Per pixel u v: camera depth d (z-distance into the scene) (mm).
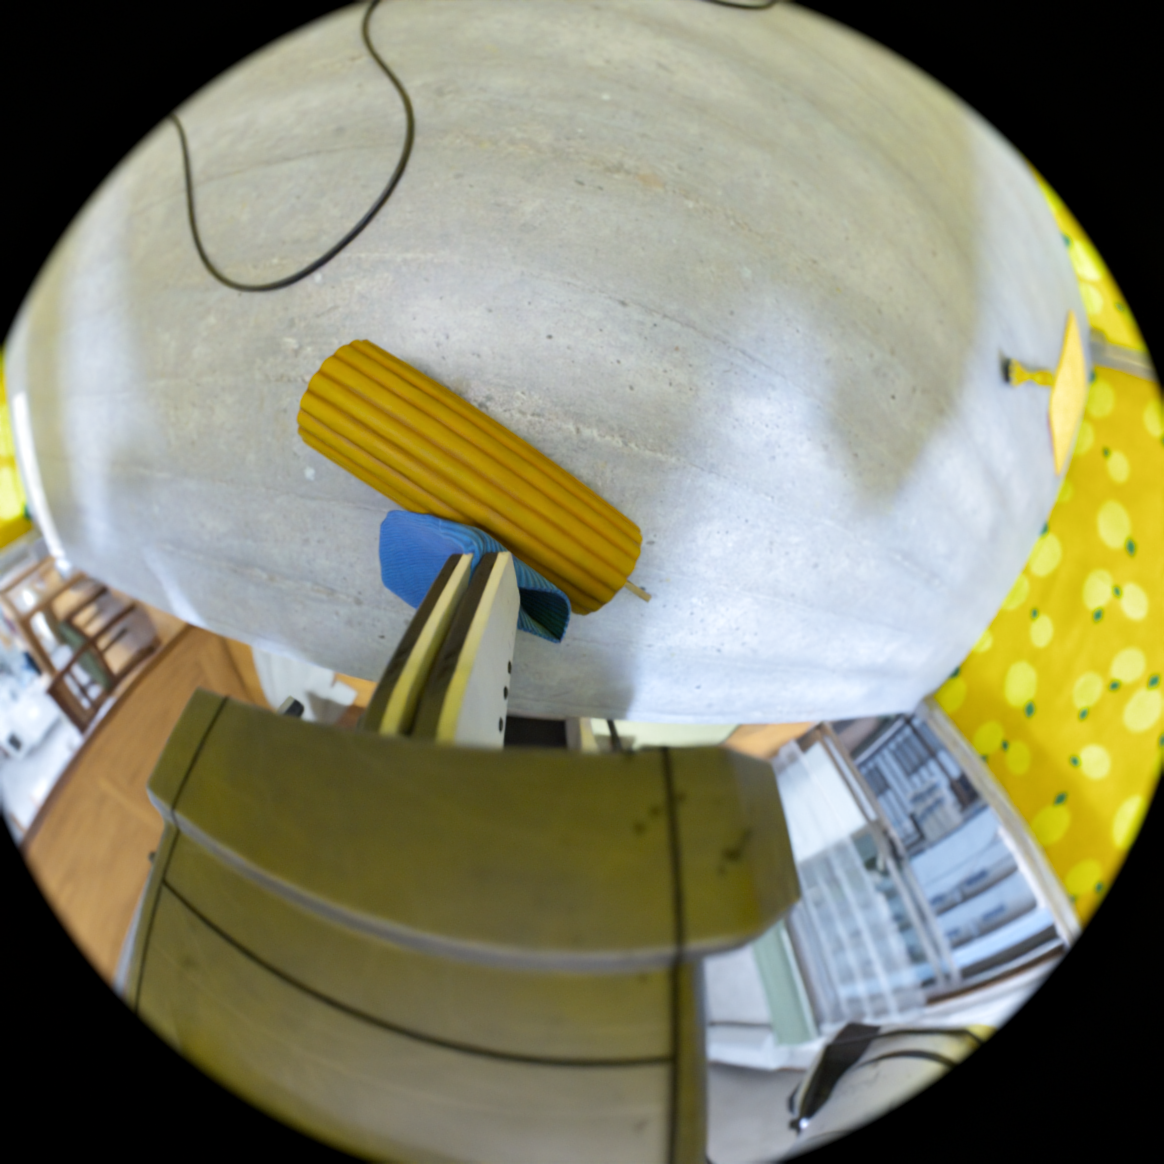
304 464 134
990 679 268
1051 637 175
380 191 71
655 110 56
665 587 190
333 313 99
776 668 243
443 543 121
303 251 78
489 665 69
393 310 104
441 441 98
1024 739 182
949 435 142
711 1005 1273
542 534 115
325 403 84
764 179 74
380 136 52
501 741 74
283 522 148
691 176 77
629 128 63
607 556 124
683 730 1638
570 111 57
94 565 127
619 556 126
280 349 101
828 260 94
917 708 360
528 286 107
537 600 132
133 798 426
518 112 56
